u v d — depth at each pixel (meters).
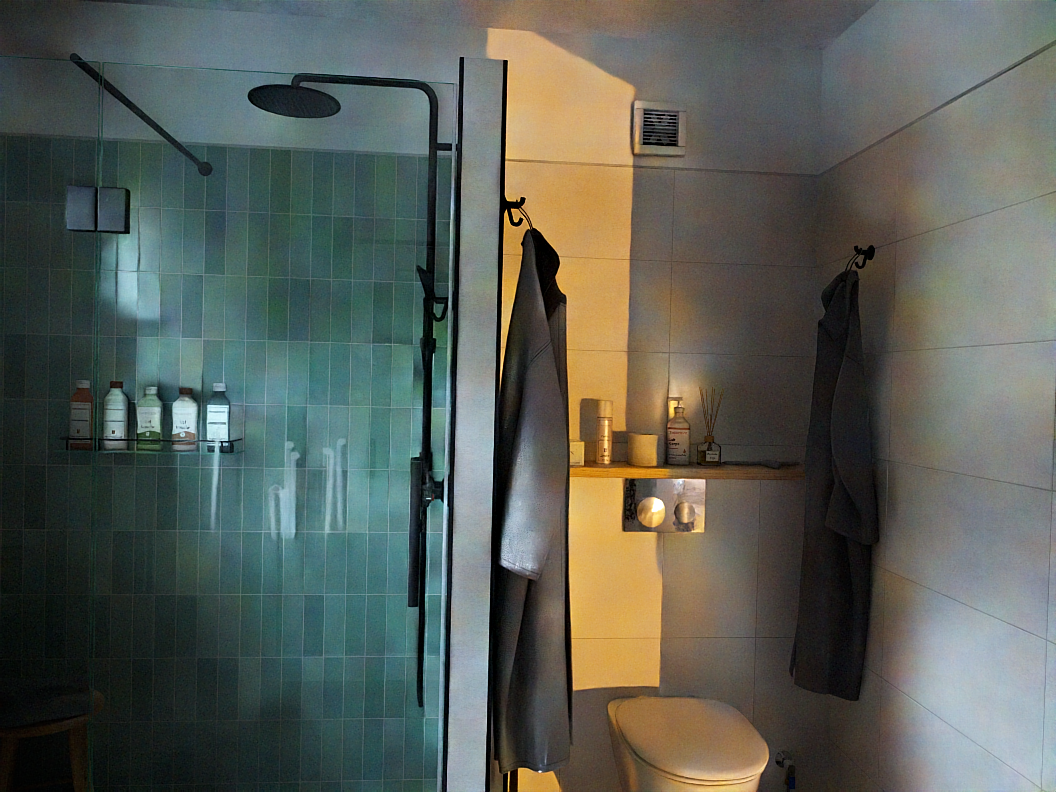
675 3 2.346
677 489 2.410
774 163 2.639
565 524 1.817
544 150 2.566
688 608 2.433
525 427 1.718
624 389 2.603
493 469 1.692
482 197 1.679
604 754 2.418
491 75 1.676
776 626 2.461
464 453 1.687
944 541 1.926
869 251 2.290
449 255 1.690
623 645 2.417
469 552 1.692
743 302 2.634
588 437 2.594
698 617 2.437
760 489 2.447
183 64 2.455
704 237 2.618
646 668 2.425
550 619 1.764
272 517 1.664
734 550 2.443
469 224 1.678
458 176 1.672
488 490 1.693
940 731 1.923
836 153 2.534
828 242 2.566
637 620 2.419
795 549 2.462
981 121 1.826
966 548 1.843
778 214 2.640
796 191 2.644
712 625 2.442
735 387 2.638
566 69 2.567
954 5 1.943
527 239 1.770
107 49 2.434
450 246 1.688
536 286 1.761
